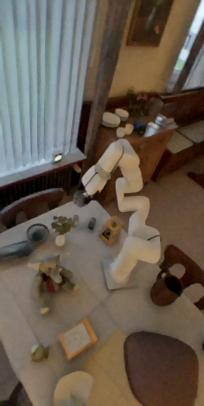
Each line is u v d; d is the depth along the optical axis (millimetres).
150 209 2695
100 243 1309
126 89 2175
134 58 1971
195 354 936
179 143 2913
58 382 825
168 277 1090
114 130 2002
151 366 844
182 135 3177
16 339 910
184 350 915
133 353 888
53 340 937
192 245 2469
